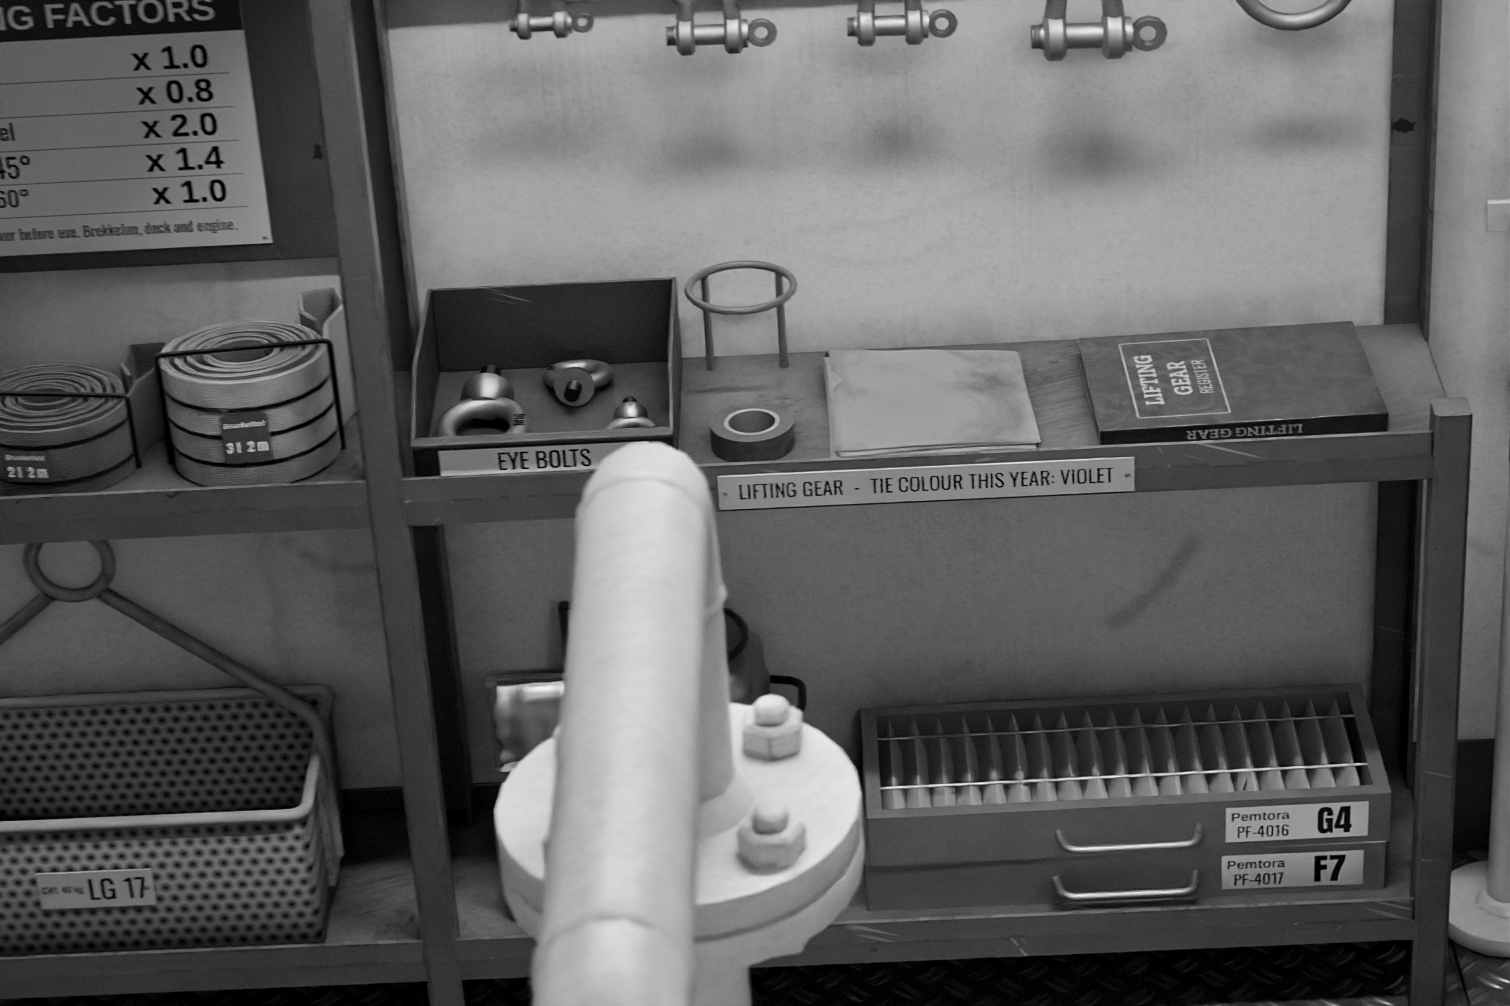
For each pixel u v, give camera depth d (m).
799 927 1.429
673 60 2.669
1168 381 2.665
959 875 2.811
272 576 2.887
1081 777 2.816
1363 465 2.588
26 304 2.769
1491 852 2.886
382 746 2.966
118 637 2.916
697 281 2.705
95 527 2.618
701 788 1.441
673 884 1.102
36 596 2.768
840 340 2.782
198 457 2.626
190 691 2.915
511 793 1.478
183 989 2.821
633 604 1.232
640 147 2.703
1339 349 2.695
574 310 2.744
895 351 2.723
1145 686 2.934
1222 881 2.812
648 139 2.700
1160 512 2.855
